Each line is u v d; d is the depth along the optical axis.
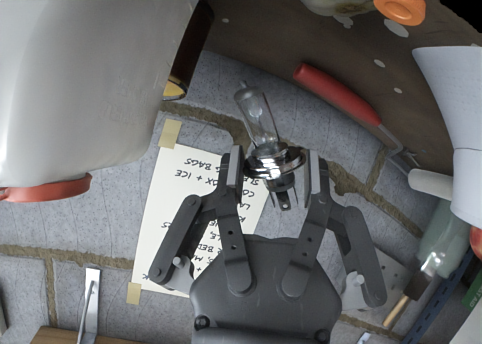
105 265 0.319
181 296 0.370
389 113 0.143
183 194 0.270
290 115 0.211
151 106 0.092
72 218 0.266
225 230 0.120
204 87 0.183
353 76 0.113
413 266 0.371
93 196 0.254
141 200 0.269
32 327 0.361
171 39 0.060
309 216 0.115
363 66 0.092
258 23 0.081
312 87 0.141
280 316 0.120
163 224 0.293
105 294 0.348
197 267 0.339
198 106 0.199
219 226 0.120
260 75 0.174
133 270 0.328
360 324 0.452
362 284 0.114
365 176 0.264
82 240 0.289
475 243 0.181
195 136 0.225
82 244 0.292
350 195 0.285
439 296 0.402
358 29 0.051
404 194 0.279
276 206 0.294
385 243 0.338
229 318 0.125
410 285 0.334
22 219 0.247
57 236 0.276
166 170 0.247
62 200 0.247
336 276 0.375
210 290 0.127
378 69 0.086
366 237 0.109
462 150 0.074
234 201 0.123
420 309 0.447
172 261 0.131
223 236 0.120
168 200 0.273
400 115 0.134
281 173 0.117
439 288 0.402
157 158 0.237
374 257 0.109
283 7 0.054
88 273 0.317
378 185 0.272
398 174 0.257
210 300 0.127
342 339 0.473
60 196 0.090
